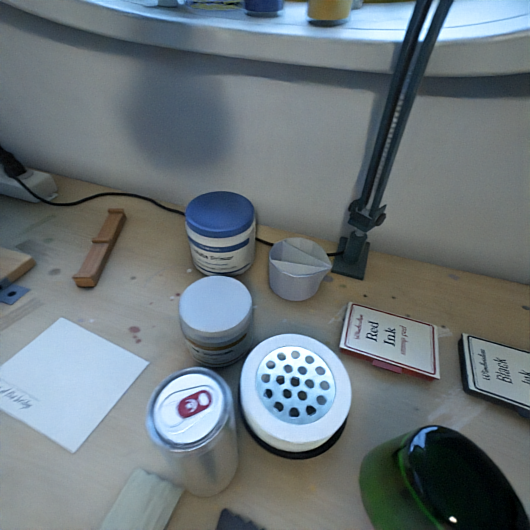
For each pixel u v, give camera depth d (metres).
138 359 0.386
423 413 0.349
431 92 0.375
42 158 0.689
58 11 0.423
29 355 0.389
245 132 0.485
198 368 0.225
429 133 0.403
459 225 0.471
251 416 0.287
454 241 0.491
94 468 0.310
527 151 0.387
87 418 0.339
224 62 0.428
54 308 0.439
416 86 0.310
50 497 0.298
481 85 0.360
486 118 0.376
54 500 0.297
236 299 0.356
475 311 0.447
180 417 0.204
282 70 0.411
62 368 0.377
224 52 0.379
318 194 0.513
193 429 0.199
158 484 0.296
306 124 0.445
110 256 0.512
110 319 0.427
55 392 0.358
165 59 0.454
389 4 0.443
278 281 0.434
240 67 0.426
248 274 0.489
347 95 0.404
